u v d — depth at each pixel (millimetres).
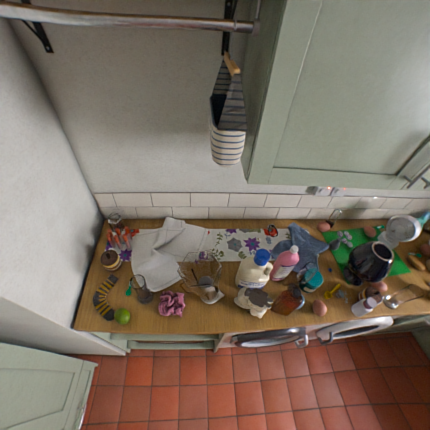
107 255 939
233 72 382
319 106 481
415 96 462
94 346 1166
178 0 525
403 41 384
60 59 610
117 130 815
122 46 597
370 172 643
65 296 808
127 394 1334
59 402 987
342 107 481
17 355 747
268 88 443
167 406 1306
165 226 1173
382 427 1286
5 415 720
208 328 860
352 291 983
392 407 1352
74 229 901
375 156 594
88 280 960
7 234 538
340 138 548
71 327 835
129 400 1313
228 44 606
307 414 1304
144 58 627
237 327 867
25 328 807
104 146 865
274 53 392
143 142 866
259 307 789
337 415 1307
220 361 1513
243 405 1328
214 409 1308
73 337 954
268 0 409
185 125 821
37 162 652
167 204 1141
